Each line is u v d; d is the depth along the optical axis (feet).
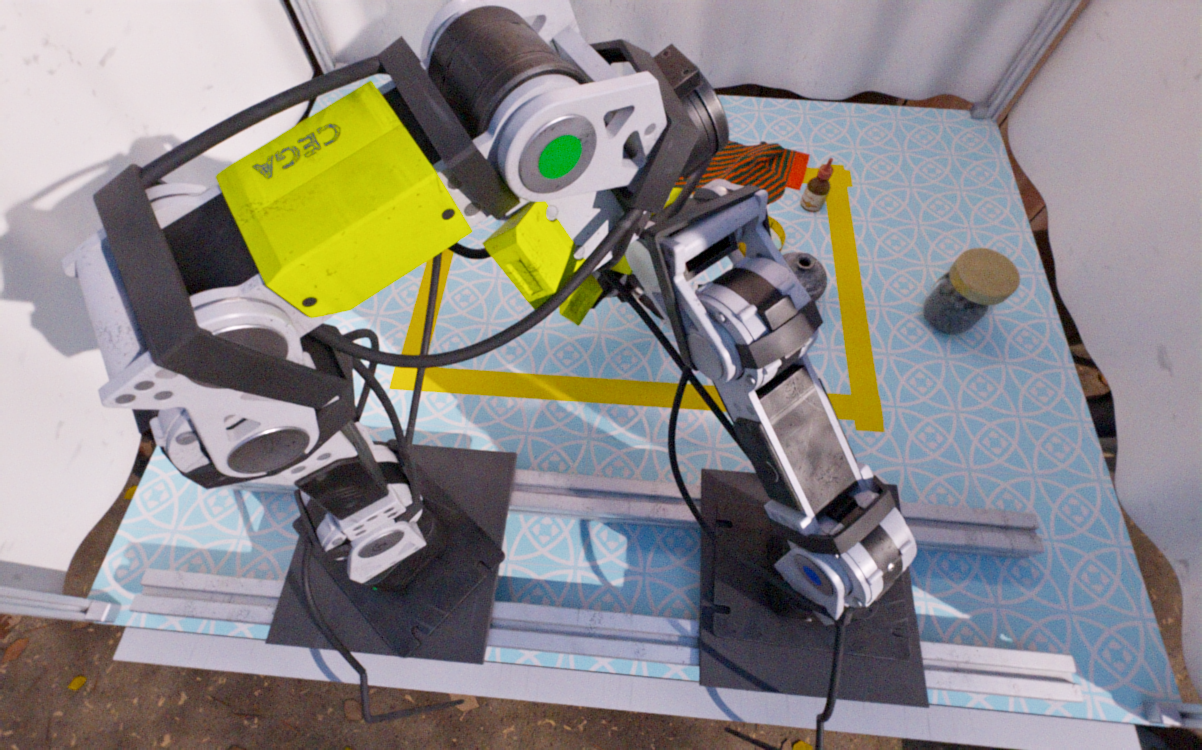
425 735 4.061
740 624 1.786
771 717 1.840
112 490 2.116
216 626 1.944
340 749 4.021
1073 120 2.613
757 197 1.224
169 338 0.684
